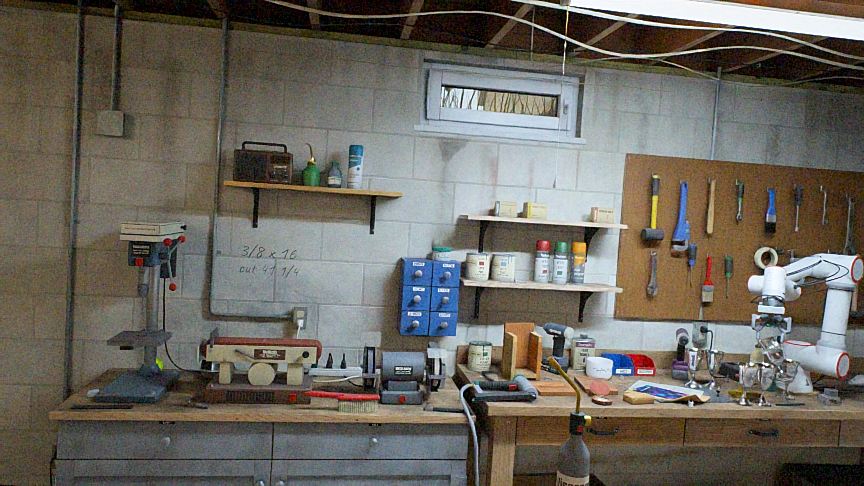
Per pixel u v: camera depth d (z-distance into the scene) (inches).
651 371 117.75
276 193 112.14
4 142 104.98
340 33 112.78
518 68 118.24
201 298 111.25
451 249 113.63
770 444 102.60
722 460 128.50
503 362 111.50
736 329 127.40
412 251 116.45
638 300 122.70
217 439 90.42
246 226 111.71
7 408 107.29
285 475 92.18
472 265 112.46
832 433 104.25
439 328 111.43
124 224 93.30
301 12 115.74
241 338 98.89
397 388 99.32
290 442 92.04
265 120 111.21
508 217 110.73
